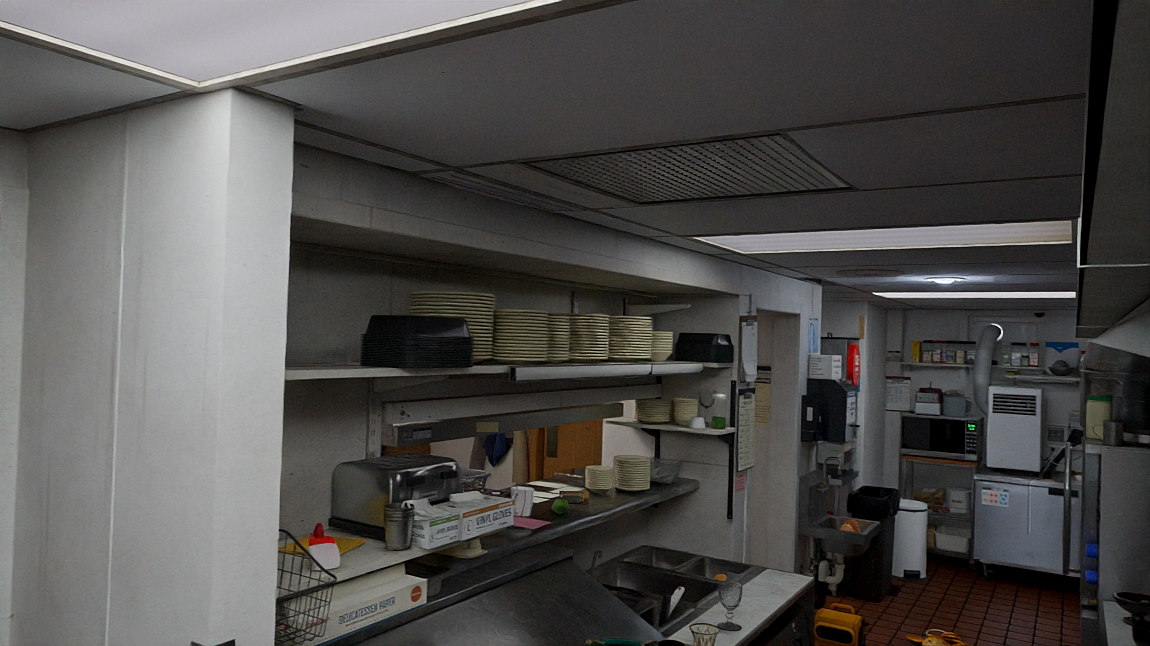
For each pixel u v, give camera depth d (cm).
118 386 139.1
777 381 461.6
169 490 129.9
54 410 150.8
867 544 461.2
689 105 126.0
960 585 633.7
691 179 188.7
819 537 453.2
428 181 194.8
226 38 105.6
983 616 561.3
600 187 201.4
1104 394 369.8
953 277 412.9
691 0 88.1
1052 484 617.6
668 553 377.2
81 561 143.8
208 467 124.5
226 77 120.9
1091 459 337.8
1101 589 319.5
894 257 324.7
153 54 112.7
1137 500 314.2
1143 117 22.5
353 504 219.3
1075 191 185.1
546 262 251.2
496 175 187.4
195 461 126.4
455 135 150.3
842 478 597.2
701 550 382.6
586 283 340.4
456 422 277.2
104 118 144.5
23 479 156.4
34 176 158.0
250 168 127.7
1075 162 157.1
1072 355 675.4
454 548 238.7
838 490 596.1
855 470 638.1
